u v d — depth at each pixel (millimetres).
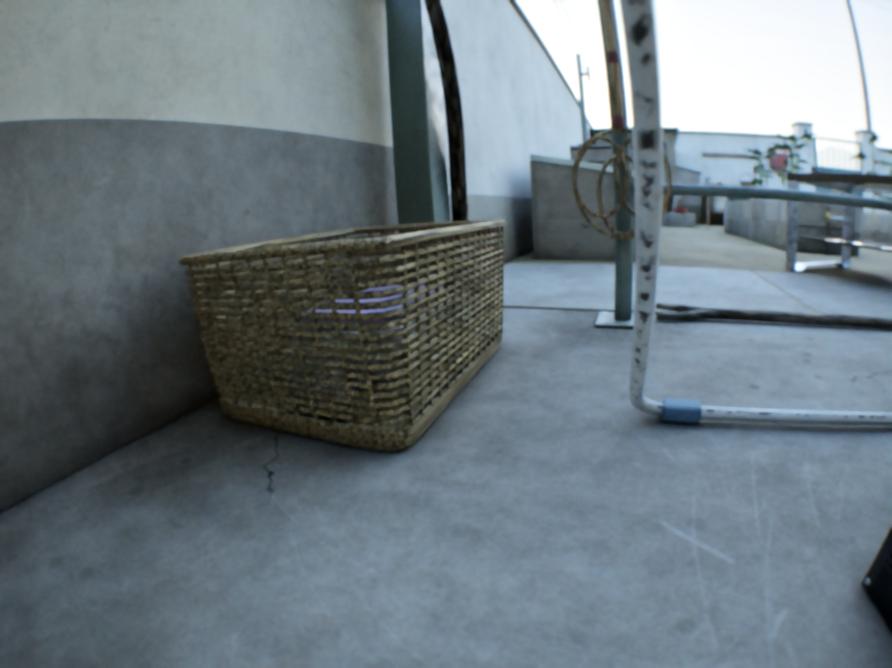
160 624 224
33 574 232
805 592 211
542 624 243
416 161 987
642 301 332
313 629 242
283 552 319
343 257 876
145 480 409
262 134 687
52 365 387
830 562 227
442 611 261
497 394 621
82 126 386
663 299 1135
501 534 338
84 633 194
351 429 479
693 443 438
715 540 290
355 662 218
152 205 510
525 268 1844
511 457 456
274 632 236
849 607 181
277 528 349
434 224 847
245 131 651
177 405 571
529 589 276
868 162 4768
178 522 345
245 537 334
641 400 479
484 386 652
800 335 754
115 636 202
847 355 616
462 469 440
